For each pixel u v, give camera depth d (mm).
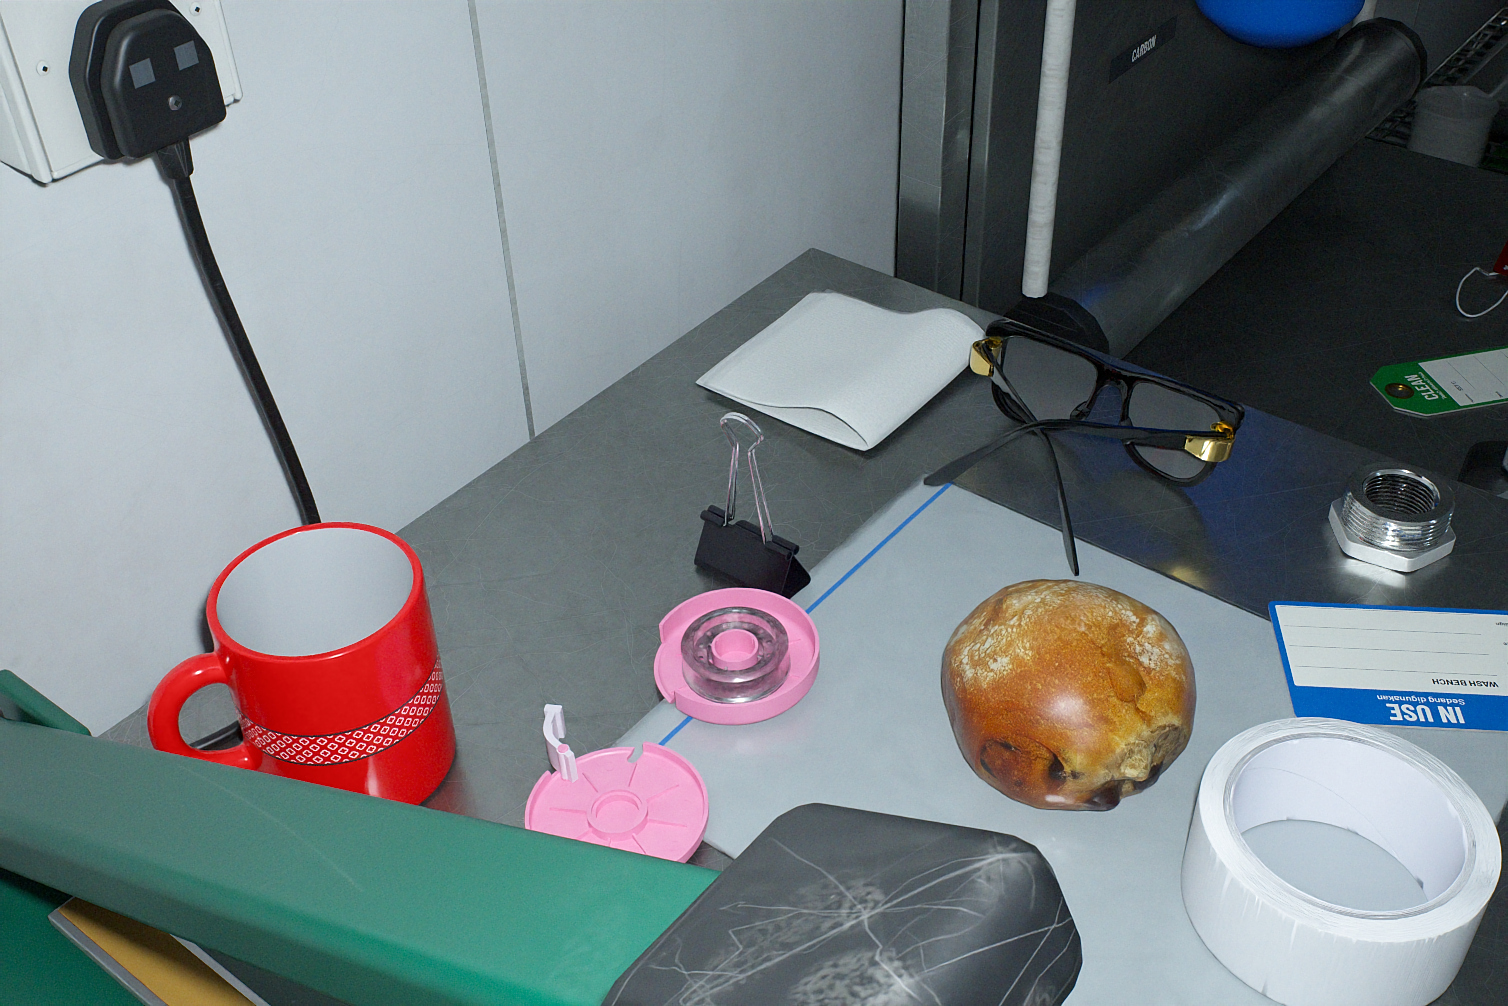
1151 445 809
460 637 736
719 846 638
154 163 645
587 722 693
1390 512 743
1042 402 839
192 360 695
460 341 821
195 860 383
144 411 685
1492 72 1783
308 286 730
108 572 702
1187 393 785
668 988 241
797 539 782
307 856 361
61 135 572
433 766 657
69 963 515
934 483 791
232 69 617
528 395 878
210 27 602
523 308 849
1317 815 635
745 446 841
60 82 564
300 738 616
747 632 708
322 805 382
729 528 753
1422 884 612
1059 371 830
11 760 502
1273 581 748
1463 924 546
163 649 743
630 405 872
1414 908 550
